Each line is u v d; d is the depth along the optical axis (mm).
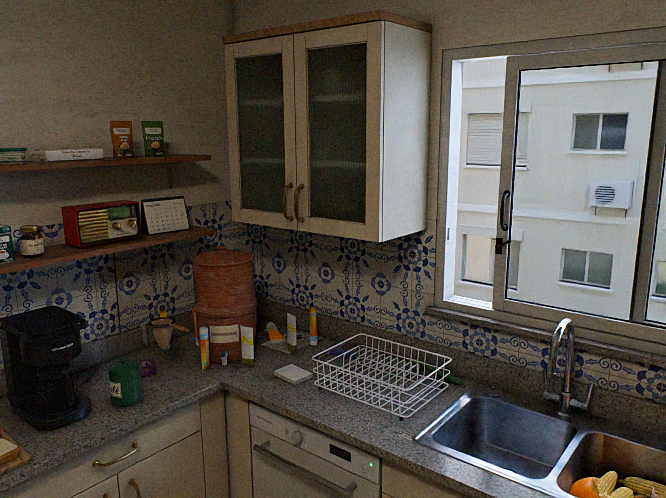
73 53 2041
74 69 2051
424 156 2043
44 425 1746
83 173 2129
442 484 1577
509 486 1469
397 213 1946
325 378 2068
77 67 2059
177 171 2463
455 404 1900
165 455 1979
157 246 2432
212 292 2171
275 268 2702
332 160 2021
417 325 2232
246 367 2217
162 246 2452
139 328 2388
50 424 1749
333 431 1763
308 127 1994
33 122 1963
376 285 2328
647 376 1720
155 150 2158
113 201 2160
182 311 2584
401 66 1845
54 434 1737
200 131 2533
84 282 2189
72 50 2037
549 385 1902
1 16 1841
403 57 1848
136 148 2291
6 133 1899
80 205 2051
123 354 2343
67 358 1755
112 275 2280
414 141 1974
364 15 1752
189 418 2044
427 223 2122
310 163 2053
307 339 2508
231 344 2224
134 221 2129
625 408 1757
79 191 2126
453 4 1909
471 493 1472
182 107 2440
